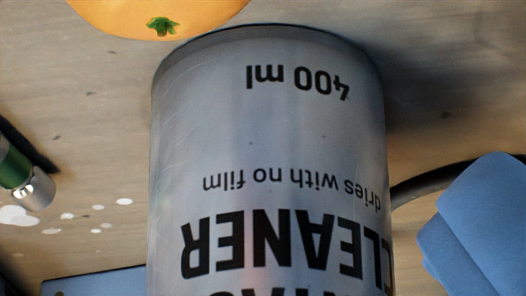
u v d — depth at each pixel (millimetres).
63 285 498
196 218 339
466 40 369
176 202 346
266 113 347
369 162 355
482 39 369
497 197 105
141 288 485
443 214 109
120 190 442
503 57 377
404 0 353
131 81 385
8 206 450
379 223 350
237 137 345
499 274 98
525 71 383
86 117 402
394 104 397
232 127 347
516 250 99
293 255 328
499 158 111
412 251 485
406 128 409
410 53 375
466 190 109
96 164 427
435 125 408
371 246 342
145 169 430
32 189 416
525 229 100
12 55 373
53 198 425
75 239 473
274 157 341
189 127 354
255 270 326
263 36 360
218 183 340
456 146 419
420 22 362
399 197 438
